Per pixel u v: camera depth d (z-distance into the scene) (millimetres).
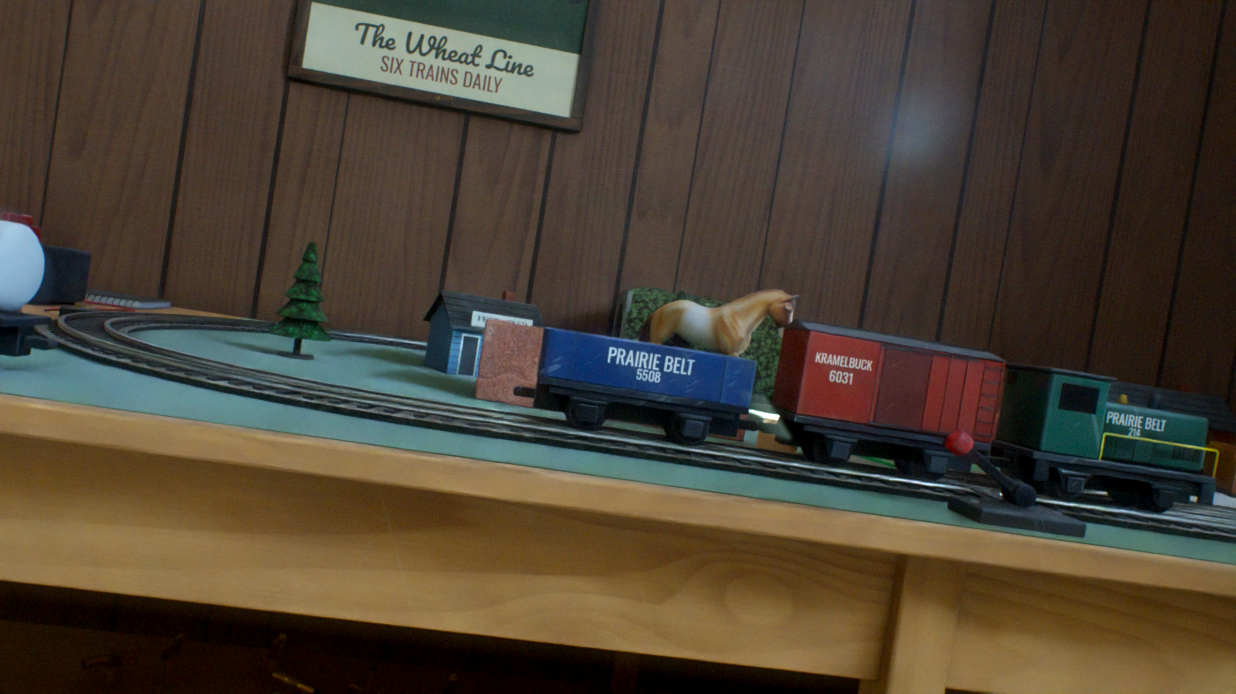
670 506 449
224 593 467
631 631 493
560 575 487
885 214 1534
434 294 1451
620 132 1475
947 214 1547
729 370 544
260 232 1416
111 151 1384
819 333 550
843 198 1524
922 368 557
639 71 1474
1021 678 521
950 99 1538
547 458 485
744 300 963
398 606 478
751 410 1125
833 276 1528
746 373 545
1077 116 1566
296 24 1393
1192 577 485
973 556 470
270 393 530
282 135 1413
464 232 1453
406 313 1447
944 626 502
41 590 1401
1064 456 573
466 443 492
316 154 1420
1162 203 1592
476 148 1449
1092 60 1565
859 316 1536
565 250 1473
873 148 1526
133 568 461
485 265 1459
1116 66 1571
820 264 1524
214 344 849
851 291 1533
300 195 1420
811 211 1518
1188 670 534
